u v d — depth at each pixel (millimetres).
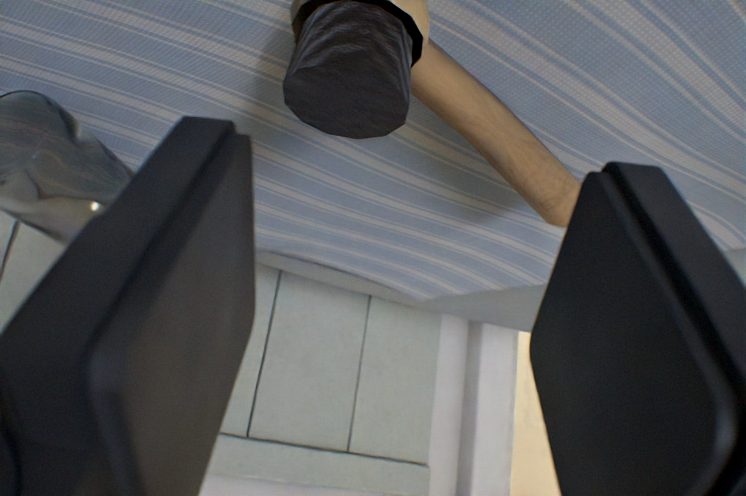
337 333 514
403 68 116
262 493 449
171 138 60
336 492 490
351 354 519
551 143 183
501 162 168
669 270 51
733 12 123
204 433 61
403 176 217
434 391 574
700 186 195
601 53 143
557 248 261
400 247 288
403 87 115
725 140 168
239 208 65
